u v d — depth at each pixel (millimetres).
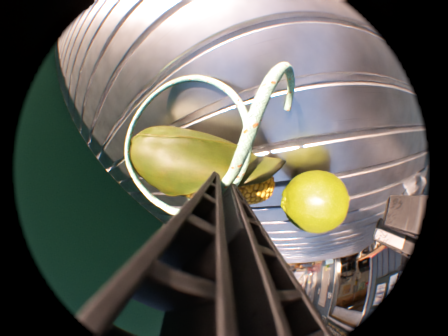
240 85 83
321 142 93
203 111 119
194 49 73
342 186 74
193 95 98
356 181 99
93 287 122
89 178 239
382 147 58
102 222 250
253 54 64
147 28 53
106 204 276
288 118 90
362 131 71
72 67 67
